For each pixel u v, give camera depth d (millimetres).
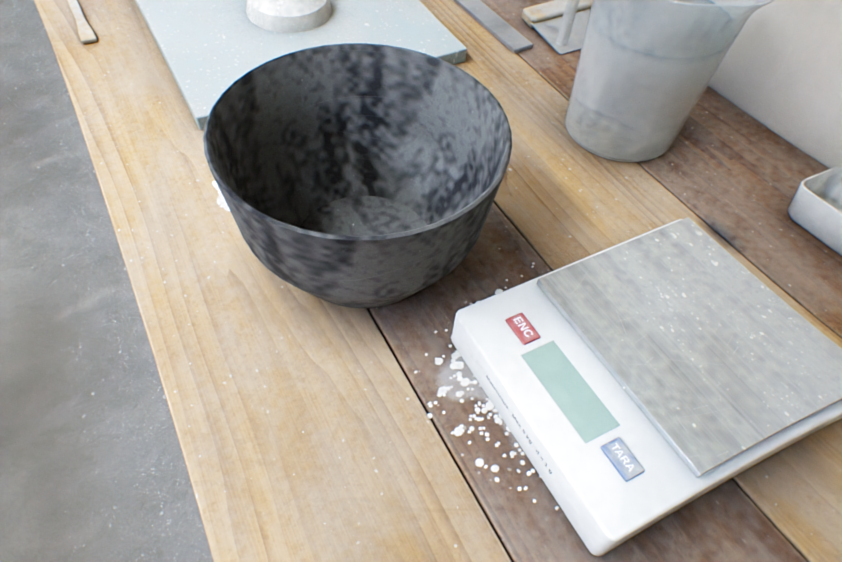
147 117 666
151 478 1262
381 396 466
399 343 497
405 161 581
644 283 480
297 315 510
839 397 424
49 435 1313
